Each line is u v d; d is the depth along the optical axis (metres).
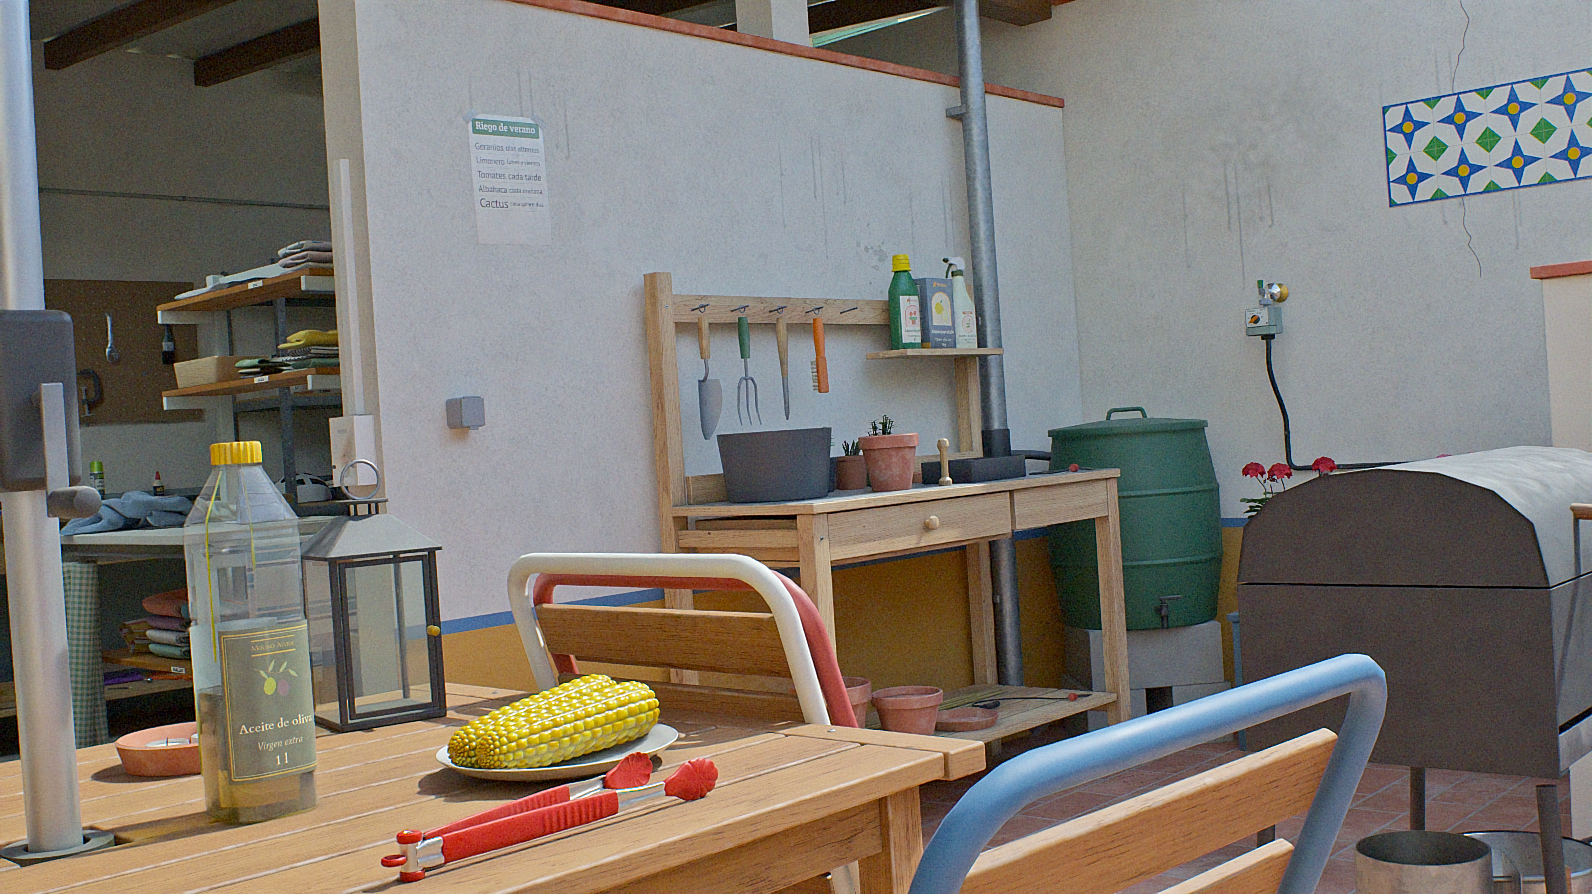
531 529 3.532
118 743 1.358
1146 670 4.577
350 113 3.284
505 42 3.538
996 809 0.678
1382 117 4.460
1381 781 3.974
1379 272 4.495
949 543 3.806
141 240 6.577
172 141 6.696
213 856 1.047
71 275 6.351
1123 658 4.328
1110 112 5.088
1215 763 4.322
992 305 4.690
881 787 1.181
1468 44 4.281
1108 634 4.329
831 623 3.450
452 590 3.369
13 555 1.090
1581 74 4.076
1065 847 0.768
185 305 4.838
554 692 1.308
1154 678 4.578
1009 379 4.922
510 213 3.527
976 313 4.713
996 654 4.805
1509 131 4.215
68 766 1.102
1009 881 0.743
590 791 1.130
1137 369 5.069
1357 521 1.722
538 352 3.570
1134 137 5.032
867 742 1.301
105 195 6.452
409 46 3.349
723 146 4.037
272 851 1.052
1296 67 4.636
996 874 0.732
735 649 1.469
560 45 3.655
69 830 1.099
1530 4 4.159
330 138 3.345
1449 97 4.323
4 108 1.089
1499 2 4.216
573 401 3.638
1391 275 4.470
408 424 3.307
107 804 1.235
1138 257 5.045
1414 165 4.403
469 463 3.417
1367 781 3.986
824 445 3.668
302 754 1.165
